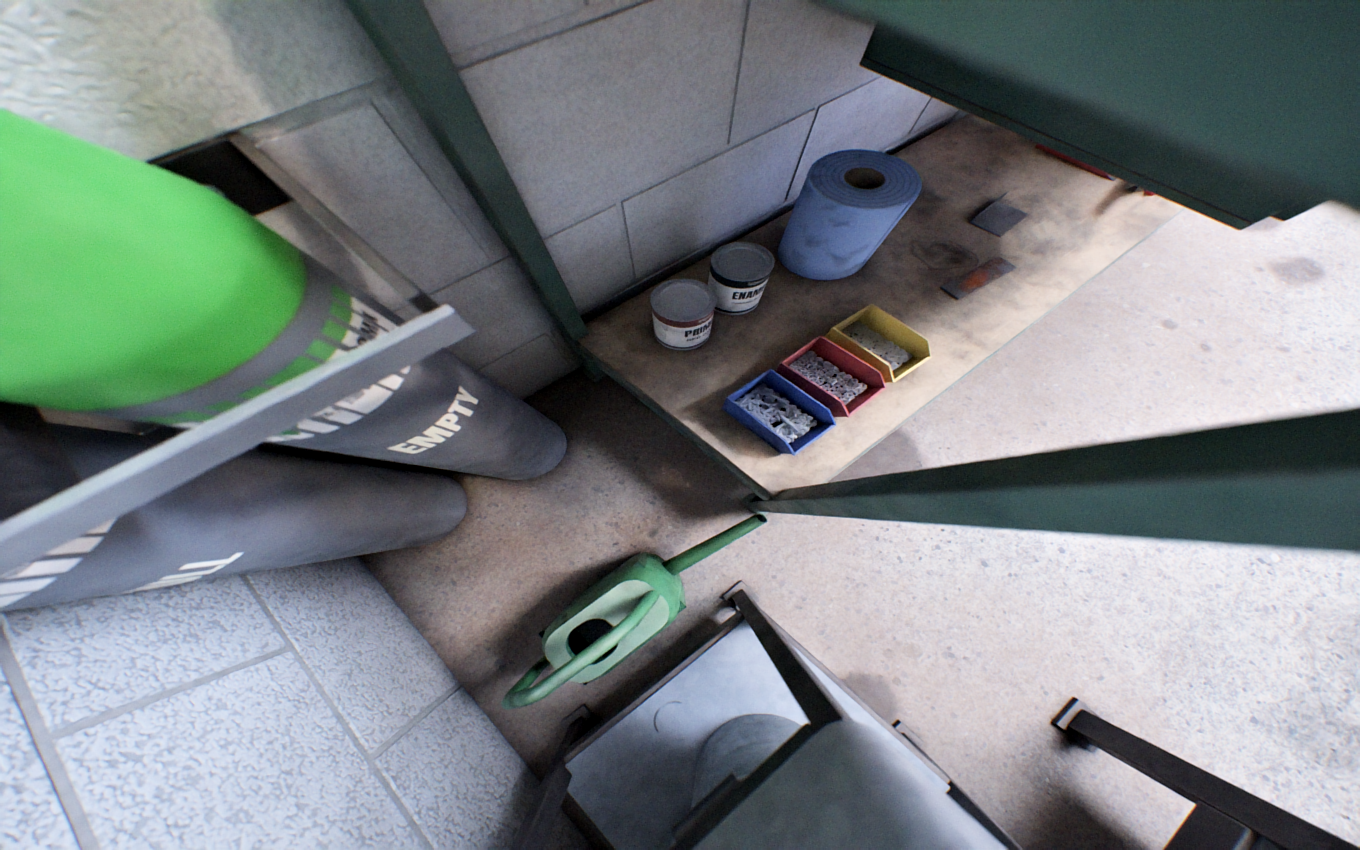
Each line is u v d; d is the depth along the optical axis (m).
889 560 0.795
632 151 0.514
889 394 0.702
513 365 0.778
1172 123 0.069
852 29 0.561
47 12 0.211
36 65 0.222
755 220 0.863
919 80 0.504
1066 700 0.705
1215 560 0.794
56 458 0.250
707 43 0.449
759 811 0.260
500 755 0.647
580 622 0.568
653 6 0.384
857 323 0.738
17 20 0.208
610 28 0.378
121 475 0.207
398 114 0.337
